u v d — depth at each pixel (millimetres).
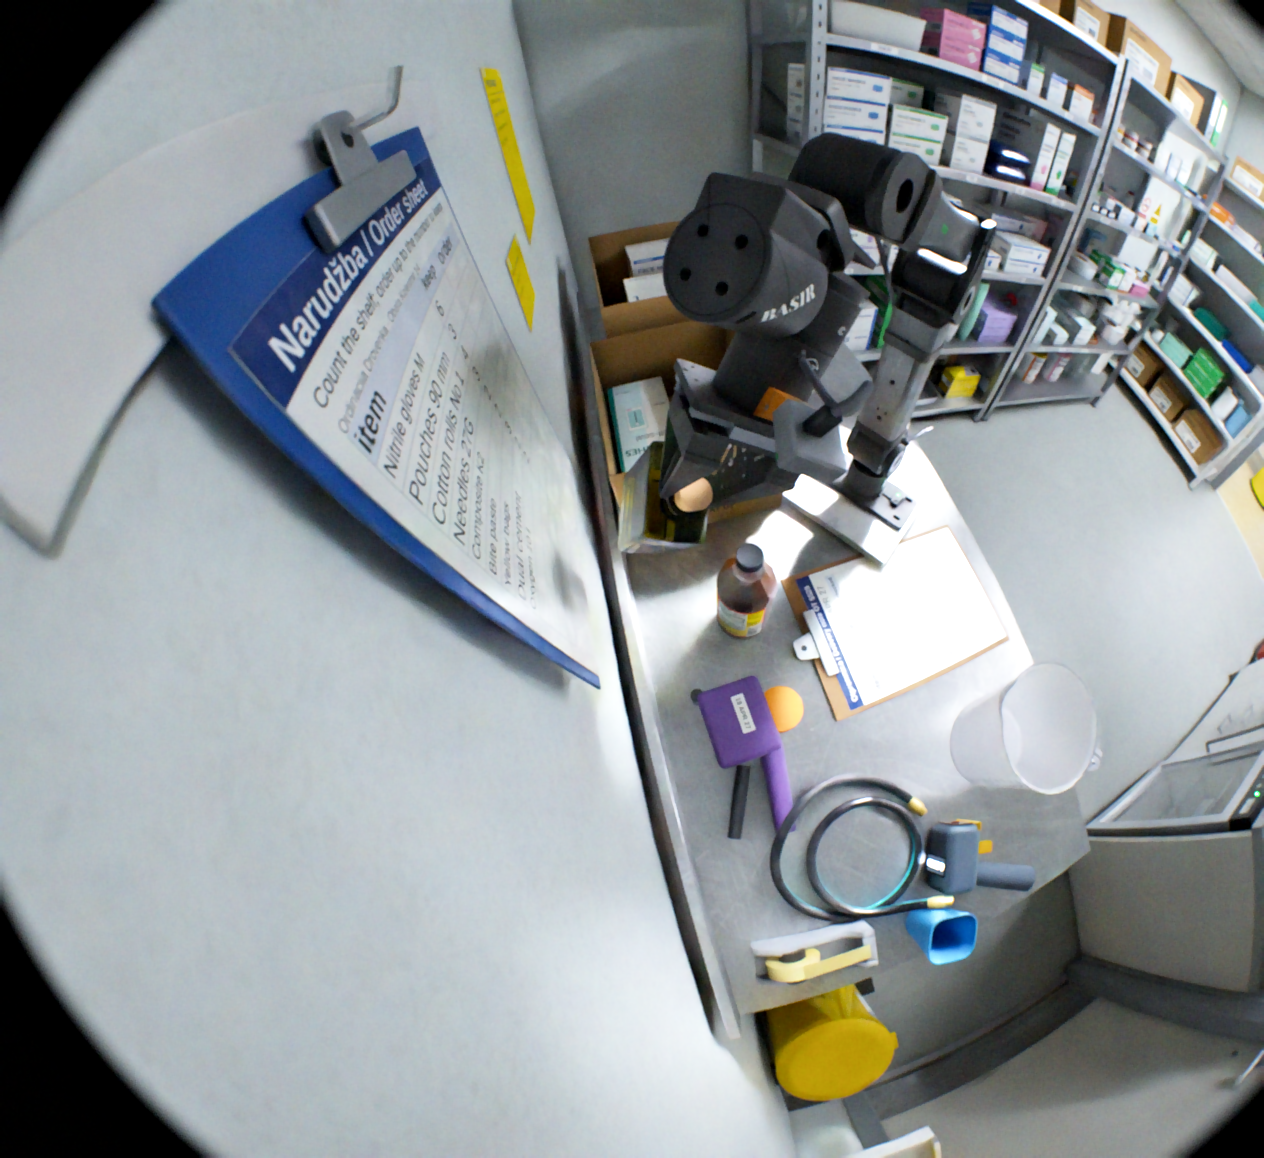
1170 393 1740
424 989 68
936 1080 594
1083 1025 468
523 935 132
